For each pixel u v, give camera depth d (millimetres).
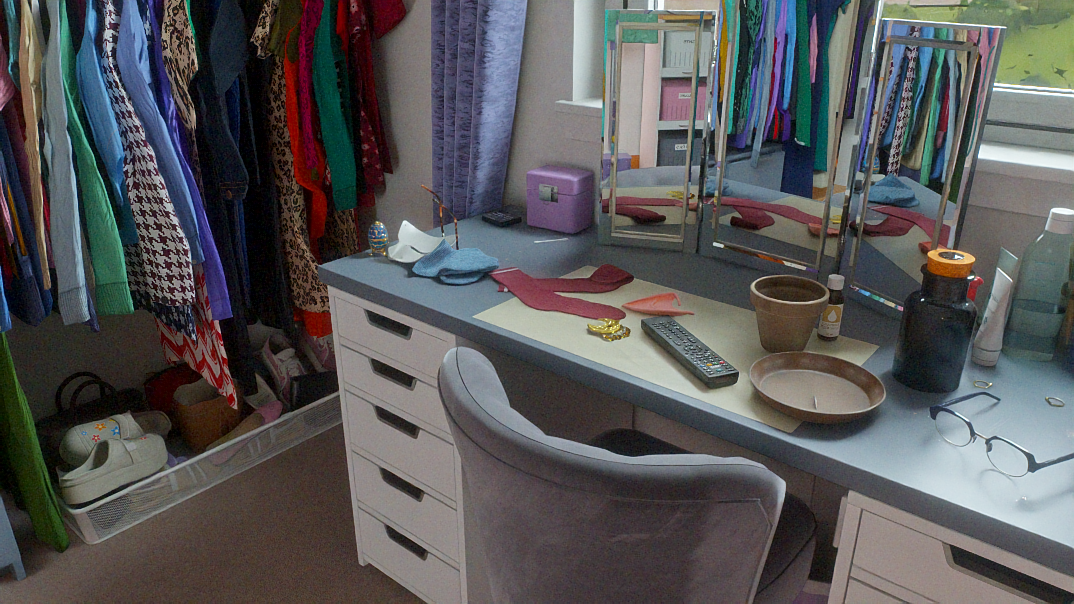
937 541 911
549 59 1801
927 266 1090
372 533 1769
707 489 924
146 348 2350
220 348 1972
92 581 1807
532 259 1615
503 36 1713
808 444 995
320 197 2059
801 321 1173
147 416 2154
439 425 1477
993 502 888
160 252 1695
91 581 1807
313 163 1960
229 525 1986
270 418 2247
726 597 1035
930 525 910
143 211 1672
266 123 1968
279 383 2449
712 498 926
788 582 1274
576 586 1063
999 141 1372
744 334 1287
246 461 2195
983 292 1359
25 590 1781
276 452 2270
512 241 1720
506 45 1731
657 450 1508
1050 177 1219
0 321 1518
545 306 1384
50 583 1801
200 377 2385
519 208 1950
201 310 1976
